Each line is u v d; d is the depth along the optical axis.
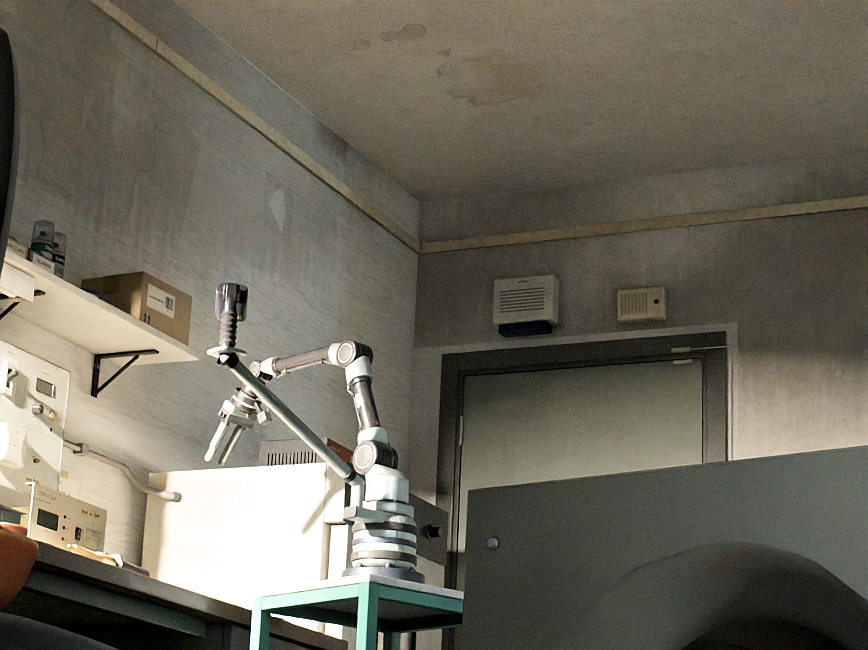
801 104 6.007
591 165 6.562
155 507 5.043
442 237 6.889
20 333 4.693
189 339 5.417
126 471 5.027
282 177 6.010
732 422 6.256
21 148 4.759
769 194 6.435
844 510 2.428
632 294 6.478
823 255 6.297
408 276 6.818
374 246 6.582
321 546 4.817
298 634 4.383
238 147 5.768
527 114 6.172
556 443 6.483
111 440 5.017
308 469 4.893
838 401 6.135
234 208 5.715
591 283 6.602
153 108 5.343
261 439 5.748
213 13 5.568
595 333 6.542
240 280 5.712
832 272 6.268
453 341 6.750
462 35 5.641
